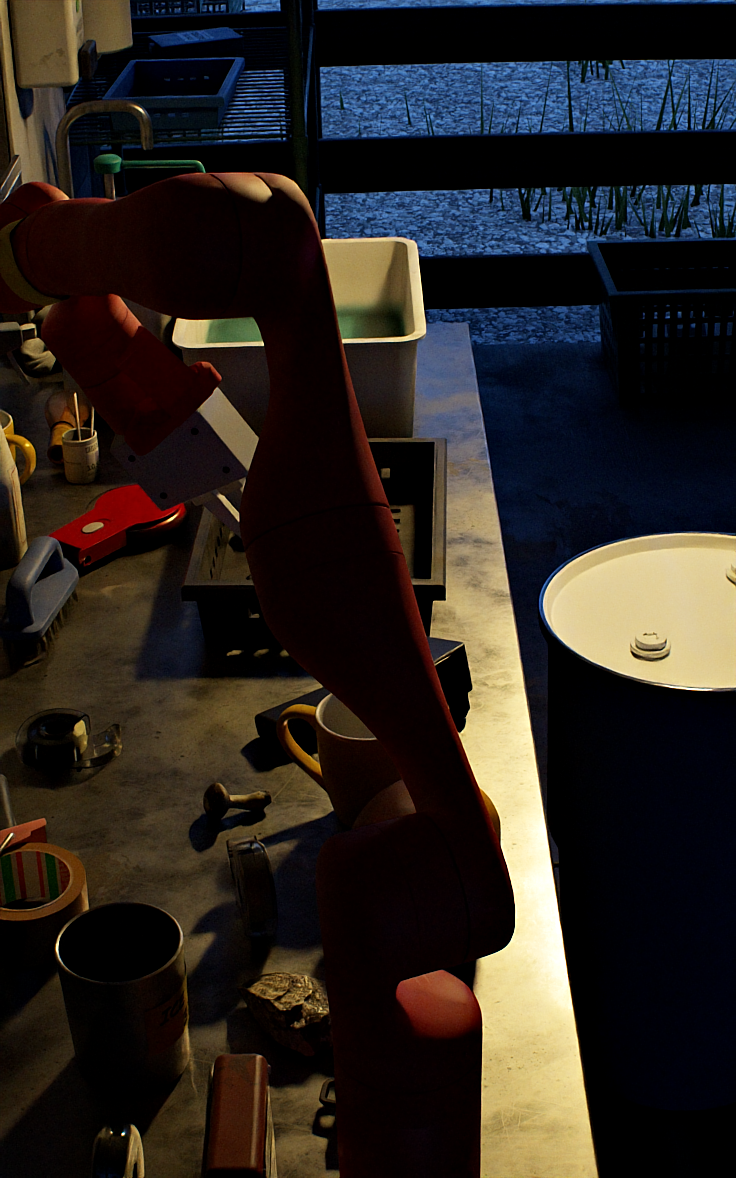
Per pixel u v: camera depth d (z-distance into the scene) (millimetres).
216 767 1738
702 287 4752
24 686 1870
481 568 2059
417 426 2393
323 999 1413
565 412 4518
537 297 4828
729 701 2117
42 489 2263
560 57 4523
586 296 4827
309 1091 1366
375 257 2587
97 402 1487
